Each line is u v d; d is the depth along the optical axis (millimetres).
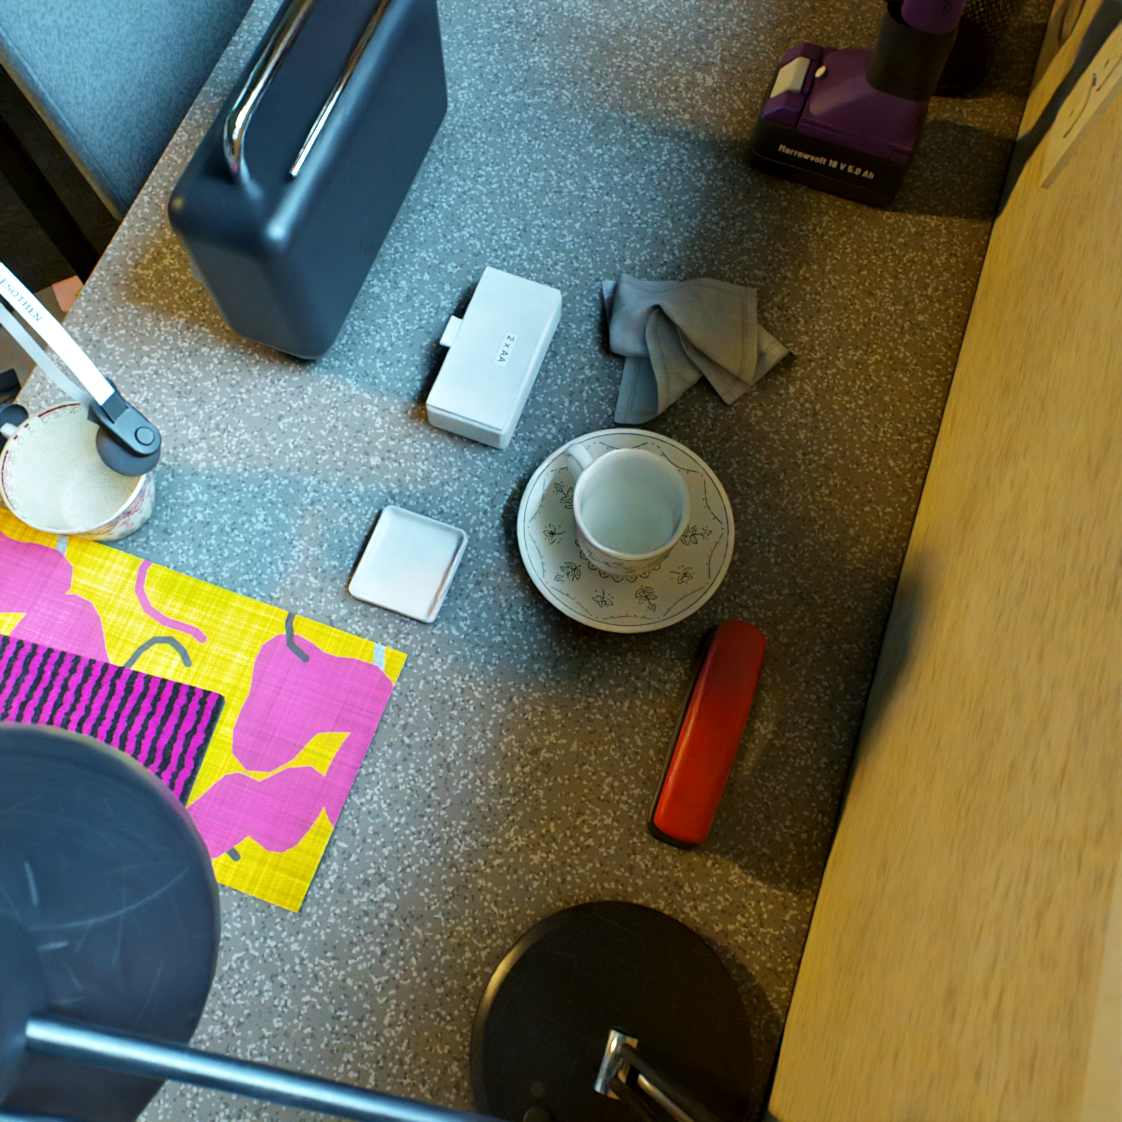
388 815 620
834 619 669
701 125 798
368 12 626
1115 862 308
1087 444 444
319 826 615
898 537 689
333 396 712
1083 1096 263
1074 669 380
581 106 801
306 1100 234
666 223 768
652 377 723
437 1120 251
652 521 670
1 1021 187
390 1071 574
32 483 648
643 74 813
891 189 755
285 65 611
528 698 646
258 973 589
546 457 702
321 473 693
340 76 610
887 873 505
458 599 666
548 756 634
